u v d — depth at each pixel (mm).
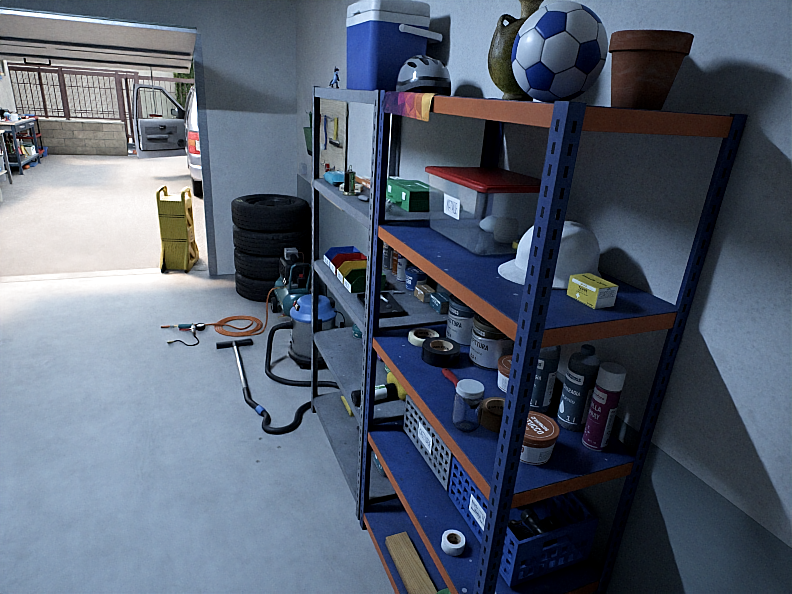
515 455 1129
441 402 1520
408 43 2042
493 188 1373
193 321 4069
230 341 3721
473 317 1821
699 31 1109
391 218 1847
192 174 7808
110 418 2857
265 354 3648
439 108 1276
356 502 2293
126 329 3866
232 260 5090
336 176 2368
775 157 989
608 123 903
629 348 1361
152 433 2760
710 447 1167
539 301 991
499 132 1809
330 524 2263
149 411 2940
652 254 1269
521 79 1207
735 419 1107
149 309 4224
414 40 2047
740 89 1039
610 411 1308
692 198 1157
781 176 982
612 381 1277
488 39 1840
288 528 2228
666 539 1300
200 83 4428
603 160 1390
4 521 2164
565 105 862
